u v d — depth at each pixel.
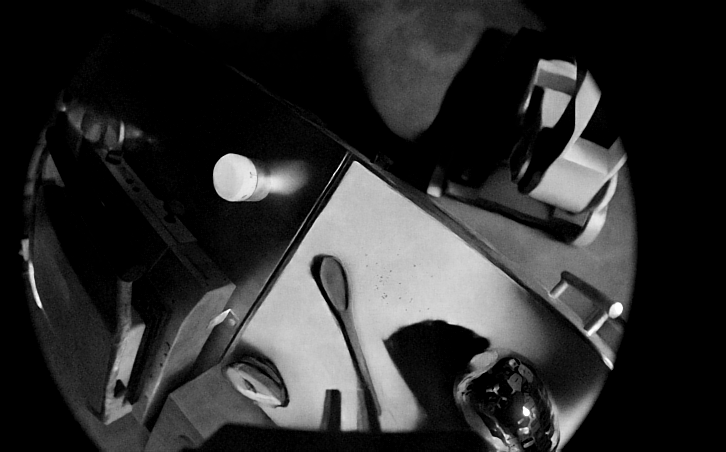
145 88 0.496
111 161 0.457
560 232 0.864
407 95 1.120
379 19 1.122
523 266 1.013
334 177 0.356
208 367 0.504
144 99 0.500
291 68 1.331
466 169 0.846
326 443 0.082
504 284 0.271
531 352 0.266
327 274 0.347
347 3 1.169
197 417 0.381
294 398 0.407
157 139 0.492
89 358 0.350
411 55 1.090
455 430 0.086
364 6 1.140
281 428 0.090
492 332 0.281
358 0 1.146
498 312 0.277
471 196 0.904
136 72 0.506
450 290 0.295
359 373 0.355
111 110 0.522
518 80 0.807
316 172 0.360
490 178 0.868
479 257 0.279
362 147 1.233
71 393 0.463
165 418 0.402
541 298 0.267
